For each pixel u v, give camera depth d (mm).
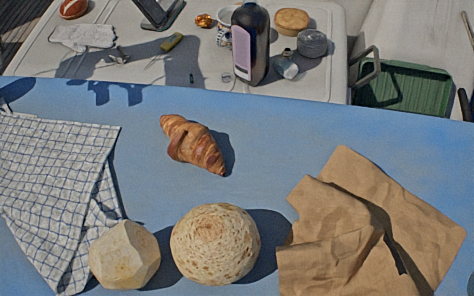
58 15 1170
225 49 1049
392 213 605
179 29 1100
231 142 687
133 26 1114
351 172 626
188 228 497
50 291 531
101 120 715
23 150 666
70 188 614
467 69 1121
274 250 580
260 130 701
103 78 997
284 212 614
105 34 1076
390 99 1193
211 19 1092
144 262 495
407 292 470
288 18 1057
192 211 522
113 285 486
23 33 1786
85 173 633
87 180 624
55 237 572
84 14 1163
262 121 712
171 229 597
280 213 613
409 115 723
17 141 676
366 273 539
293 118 716
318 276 520
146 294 539
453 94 1163
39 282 538
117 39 1083
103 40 1062
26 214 574
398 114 723
